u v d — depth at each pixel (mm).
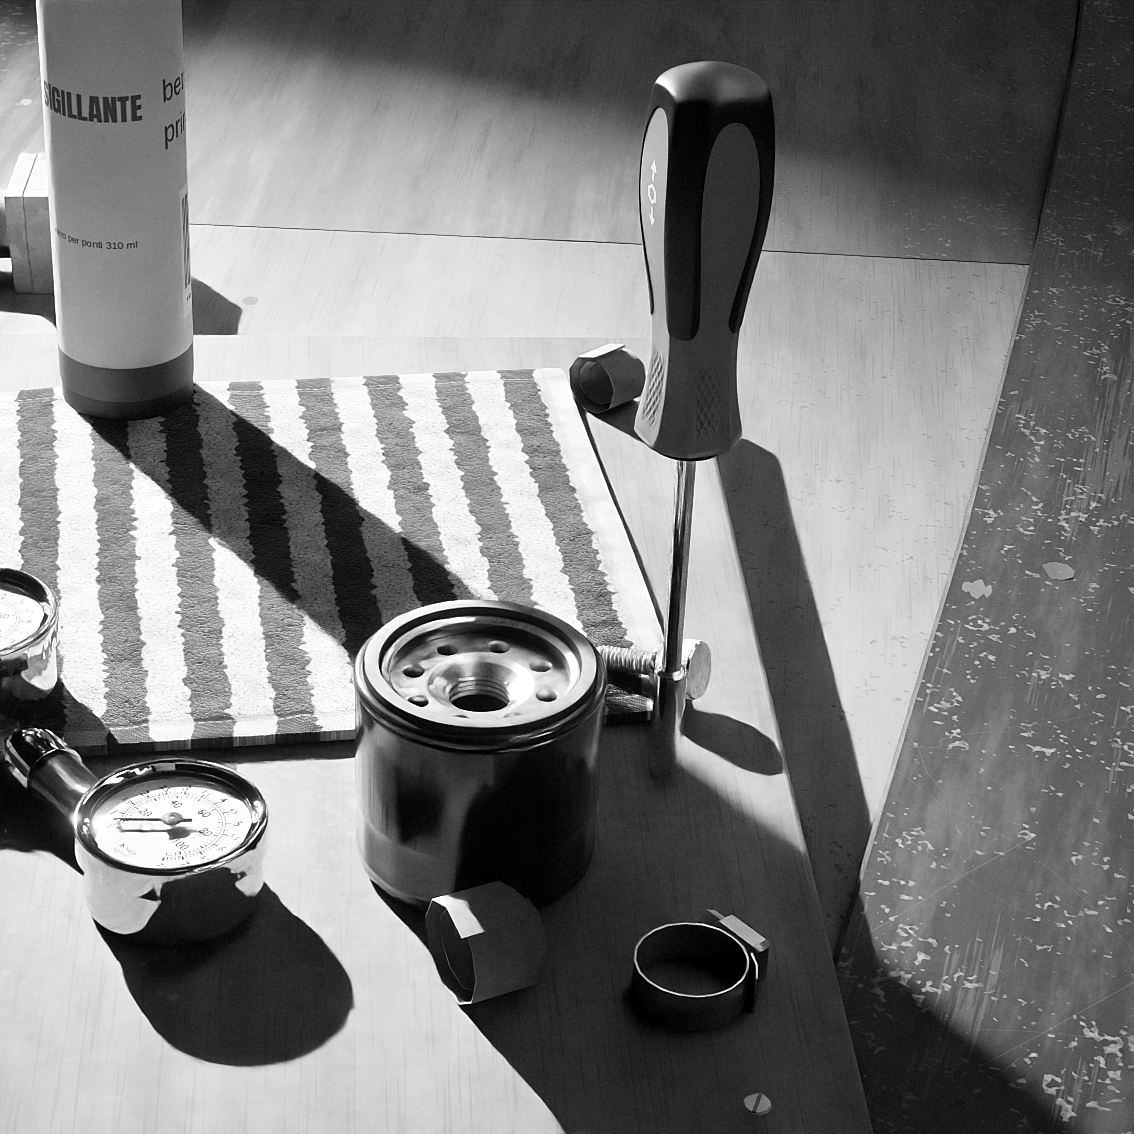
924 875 850
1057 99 1478
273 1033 746
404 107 1389
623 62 1468
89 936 778
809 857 827
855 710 949
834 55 1506
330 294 1198
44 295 1176
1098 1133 755
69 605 915
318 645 900
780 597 1009
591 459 1016
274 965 770
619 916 795
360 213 1274
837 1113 728
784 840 829
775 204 1322
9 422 1021
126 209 980
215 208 1266
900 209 1330
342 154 1332
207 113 1362
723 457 1099
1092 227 1301
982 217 1331
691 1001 748
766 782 854
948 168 1381
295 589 929
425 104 1395
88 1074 730
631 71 1458
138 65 954
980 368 1188
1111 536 1045
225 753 856
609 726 876
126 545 949
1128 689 953
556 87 1429
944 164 1385
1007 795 891
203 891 764
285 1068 735
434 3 1523
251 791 791
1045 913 839
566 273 1235
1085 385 1155
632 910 797
